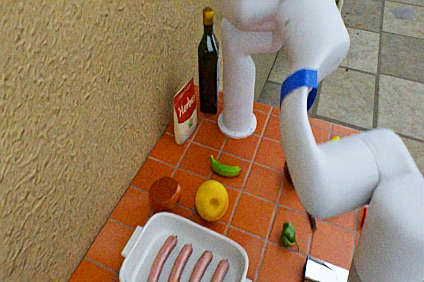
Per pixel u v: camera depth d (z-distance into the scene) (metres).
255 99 2.394
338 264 0.779
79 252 0.782
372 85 2.591
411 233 0.324
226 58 0.918
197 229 0.797
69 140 0.670
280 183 0.932
